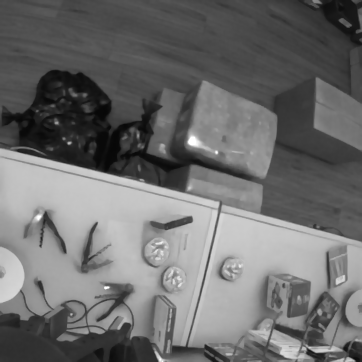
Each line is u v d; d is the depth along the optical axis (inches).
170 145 64.61
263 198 76.40
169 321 26.24
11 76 62.57
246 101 59.17
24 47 62.96
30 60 63.39
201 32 72.26
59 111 53.42
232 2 74.34
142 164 56.15
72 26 65.23
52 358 4.79
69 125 52.71
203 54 72.39
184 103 62.48
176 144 59.81
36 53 63.63
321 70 81.24
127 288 28.97
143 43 69.01
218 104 57.56
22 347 4.59
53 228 27.40
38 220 27.01
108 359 7.55
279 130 73.15
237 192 60.26
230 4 74.19
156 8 69.58
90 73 66.46
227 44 73.88
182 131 58.47
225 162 57.18
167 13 70.22
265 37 76.58
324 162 81.09
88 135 53.05
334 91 62.27
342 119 62.68
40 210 27.09
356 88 81.52
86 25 65.94
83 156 54.26
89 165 56.17
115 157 56.44
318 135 64.07
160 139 64.01
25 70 63.23
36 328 7.35
